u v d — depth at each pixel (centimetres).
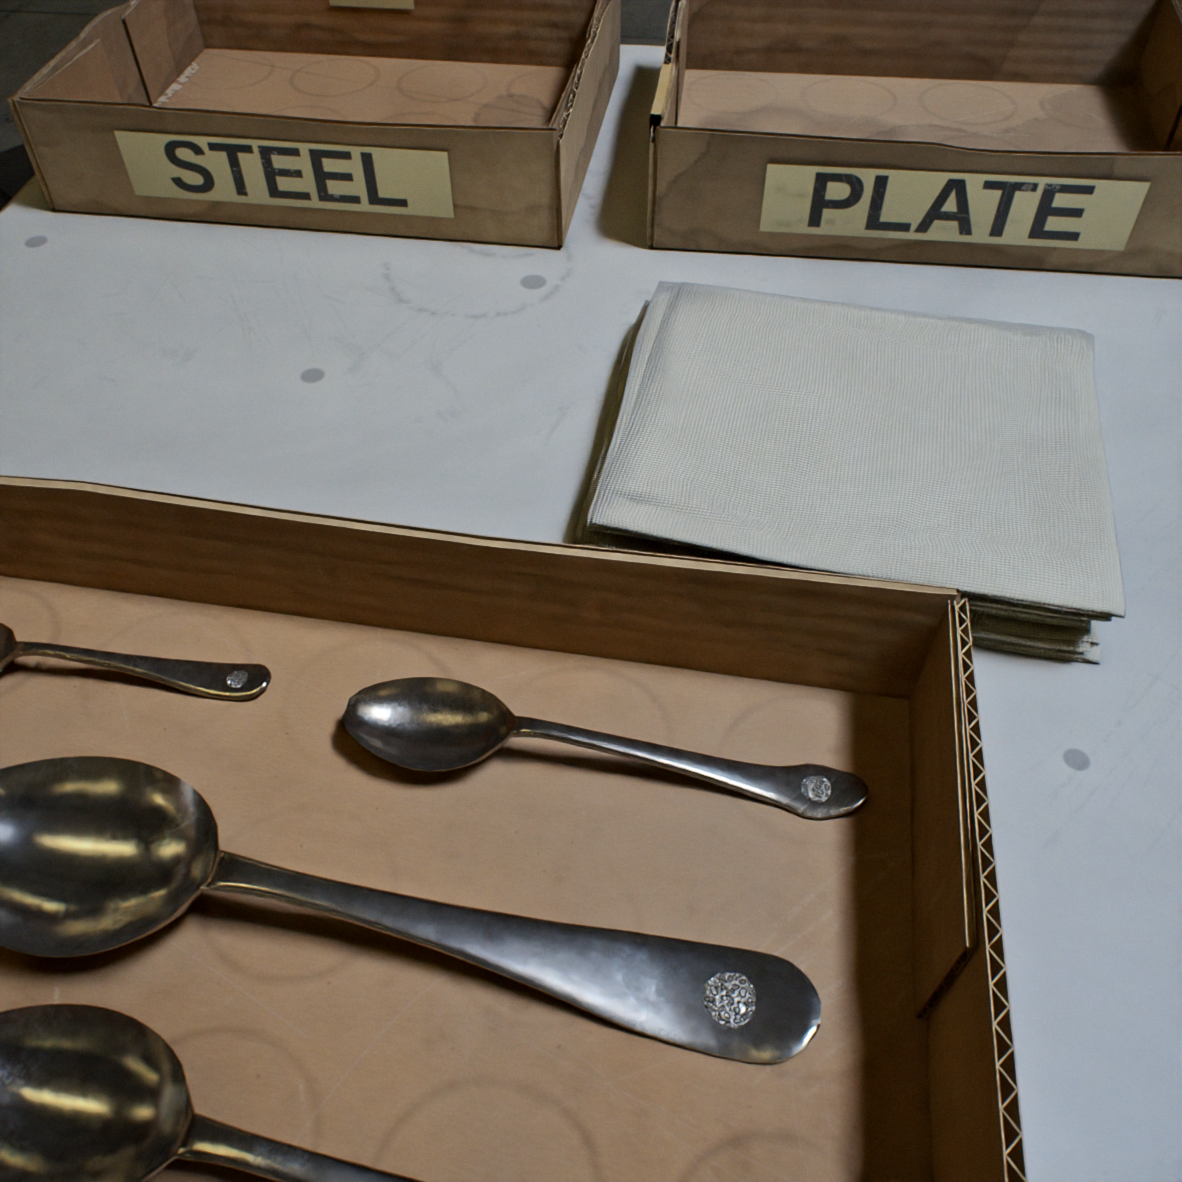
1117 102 55.9
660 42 240.3
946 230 45.4
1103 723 31.3
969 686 27.3
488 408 41.2
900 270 46.8
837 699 31.5
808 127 54.8
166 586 34.2
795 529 33.1
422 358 43.3
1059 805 29.5
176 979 26.5
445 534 30.4
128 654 32.1
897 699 31.5
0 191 133.3
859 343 39.2
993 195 44.0
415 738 30.6
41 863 28.2
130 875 28.0
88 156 48.8
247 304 46.1
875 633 29.6
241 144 46.9
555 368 42.7
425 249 48.7
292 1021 25.7
